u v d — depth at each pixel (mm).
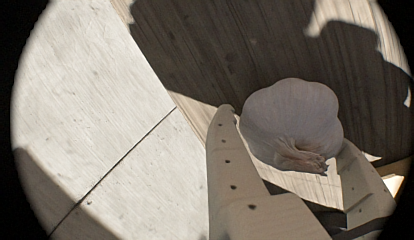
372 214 51
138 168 174
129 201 158
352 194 65
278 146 71
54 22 130
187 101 133
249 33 90
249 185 51
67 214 116
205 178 254
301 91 70
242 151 63
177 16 99
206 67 111
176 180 210
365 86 82
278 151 72
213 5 88
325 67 86
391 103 81
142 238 158
